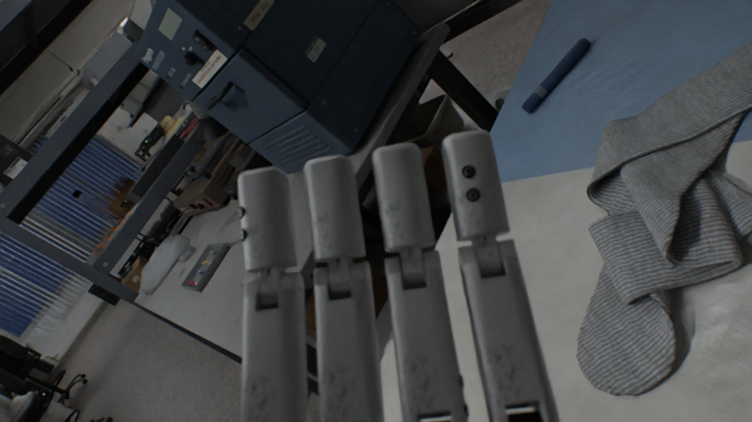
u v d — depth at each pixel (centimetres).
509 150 70.5
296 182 112.7
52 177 224.9
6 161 180.8
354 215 13.8
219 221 150.5
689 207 41.3
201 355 356.3
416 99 100.6
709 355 35.7
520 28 281.0
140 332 549.4
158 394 376.7
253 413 12.1
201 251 144.5
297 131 93.9
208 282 118.4
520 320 12.0
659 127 50.6
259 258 13.8
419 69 97.1
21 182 170.2
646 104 55.5
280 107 89.6
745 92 45.6
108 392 496.9
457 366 11.9
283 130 97.0
